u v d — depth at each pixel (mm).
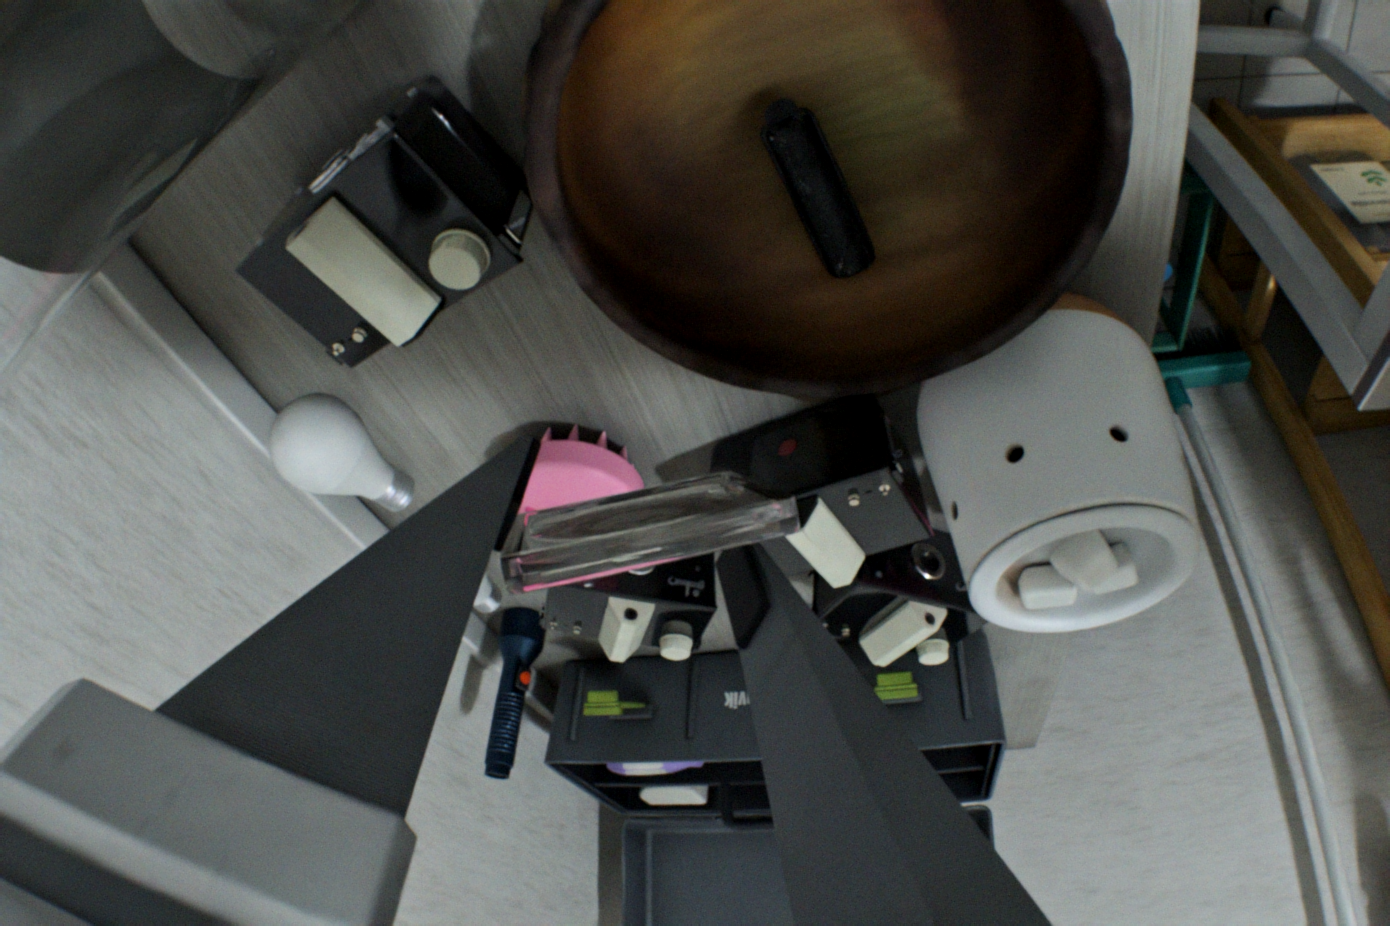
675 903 792
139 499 350
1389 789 680
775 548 422
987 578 285
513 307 371
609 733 645
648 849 825
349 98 279
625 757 626
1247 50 819
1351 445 963
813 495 381
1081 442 263
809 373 289
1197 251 908
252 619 419
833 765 87
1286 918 648
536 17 253
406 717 55
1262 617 822
